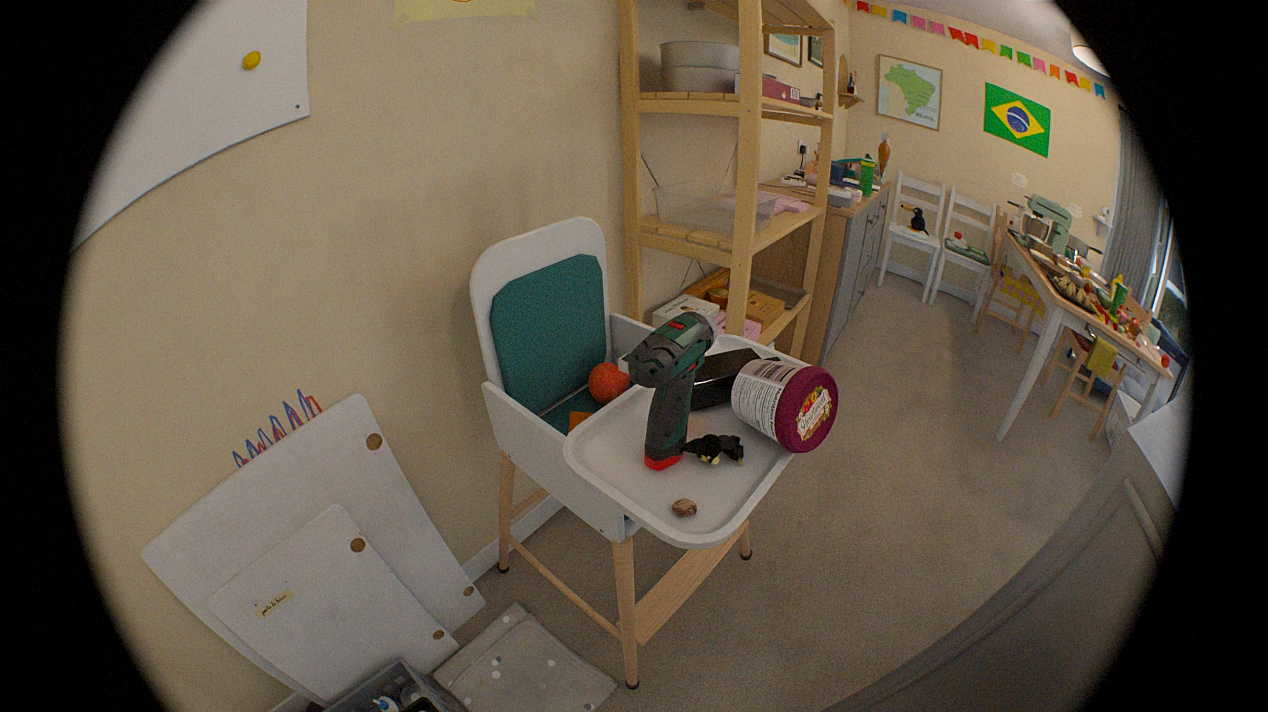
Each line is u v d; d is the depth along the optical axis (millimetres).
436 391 794
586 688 816
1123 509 96
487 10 518
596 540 1202
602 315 872
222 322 403
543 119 737
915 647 790
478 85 594
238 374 448
